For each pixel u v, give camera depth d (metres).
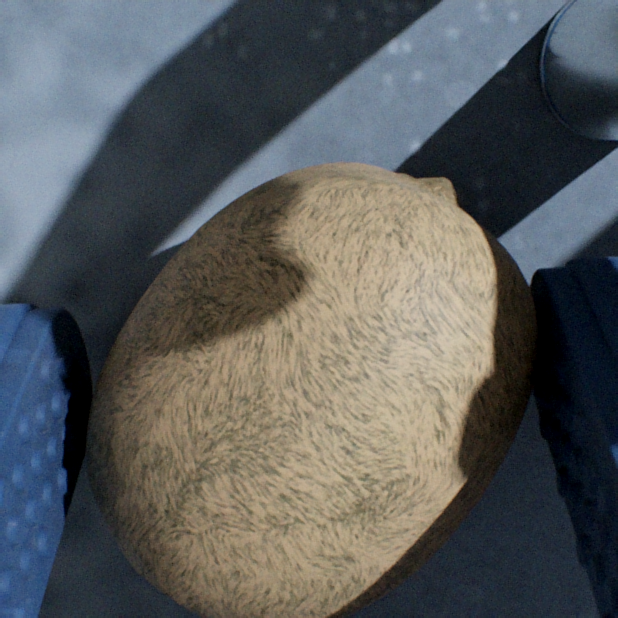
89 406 0.107
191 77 0.116
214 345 0.083
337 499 0.080
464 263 0.083
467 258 0.083
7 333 0.094
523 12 0.117
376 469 0.080
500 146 0.121
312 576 0.083
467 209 0.123
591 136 0.119
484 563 0.137
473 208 0.123
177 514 0.083
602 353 0.083
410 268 0.080
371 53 0.117
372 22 0.116
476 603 0.139
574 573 0.139
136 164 0.118
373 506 0.081
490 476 0.089
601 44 0.102
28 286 0.121
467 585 0.138
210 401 0.082
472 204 0.123
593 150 0.122
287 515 0.080
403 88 0.118
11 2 0.112
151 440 0.084
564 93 0.113
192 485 0.082
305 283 0.081
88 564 0.132
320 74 0.117
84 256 0.120
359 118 0.119
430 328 0.080
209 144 0.118
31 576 0.084
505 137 0.121
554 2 0.117
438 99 0.119
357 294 0.080
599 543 0.075
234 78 0.116
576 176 0.123
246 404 0.080
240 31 0.115
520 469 0.134
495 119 0.120
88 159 0.117
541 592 0.139
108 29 0.113
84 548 0.131
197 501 0.082
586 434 0.079
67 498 0.097
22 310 0.098
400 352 0.079
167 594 0.089
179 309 0.087
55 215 0.119
